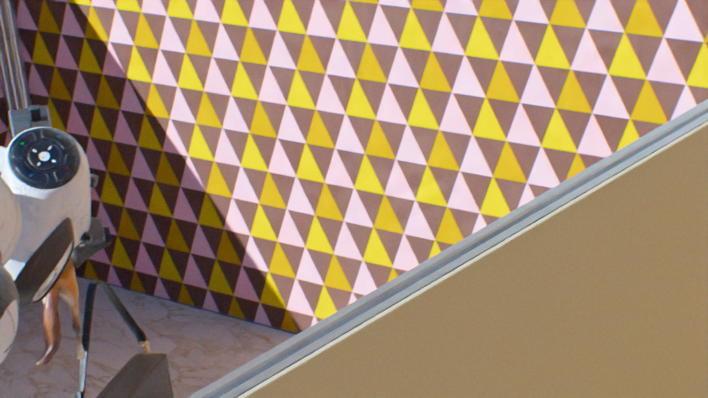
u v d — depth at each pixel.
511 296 1.478
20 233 1.744
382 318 1.366
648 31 2.348
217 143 2.921
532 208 1.525
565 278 1.529
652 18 2.338
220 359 2.901
